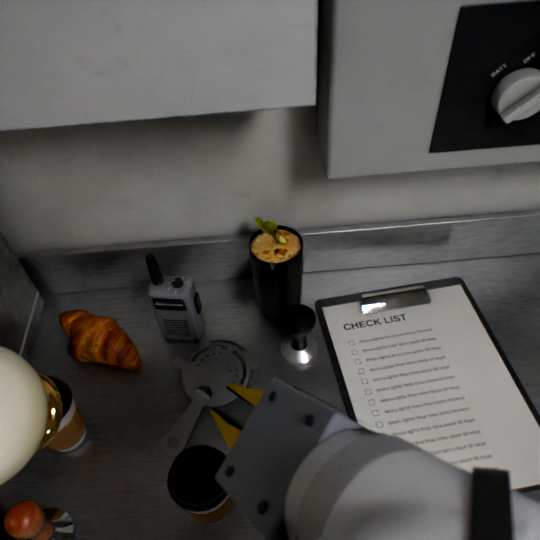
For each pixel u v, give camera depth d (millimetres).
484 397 678
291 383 711
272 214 756
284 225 774
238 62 420
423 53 493
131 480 636
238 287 827
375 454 230
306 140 663
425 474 211
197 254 790
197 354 725
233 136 651
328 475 231
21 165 663
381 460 225
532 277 810
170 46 406
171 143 653
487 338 737
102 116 449
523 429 648
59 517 598
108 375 735
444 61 501
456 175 722
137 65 416
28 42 397
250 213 751
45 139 637
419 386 693
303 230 778
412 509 192
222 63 420
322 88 564
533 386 690
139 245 775
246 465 292
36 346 773
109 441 671
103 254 777
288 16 395
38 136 633
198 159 674
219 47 410
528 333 744
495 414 662
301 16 396
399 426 659
